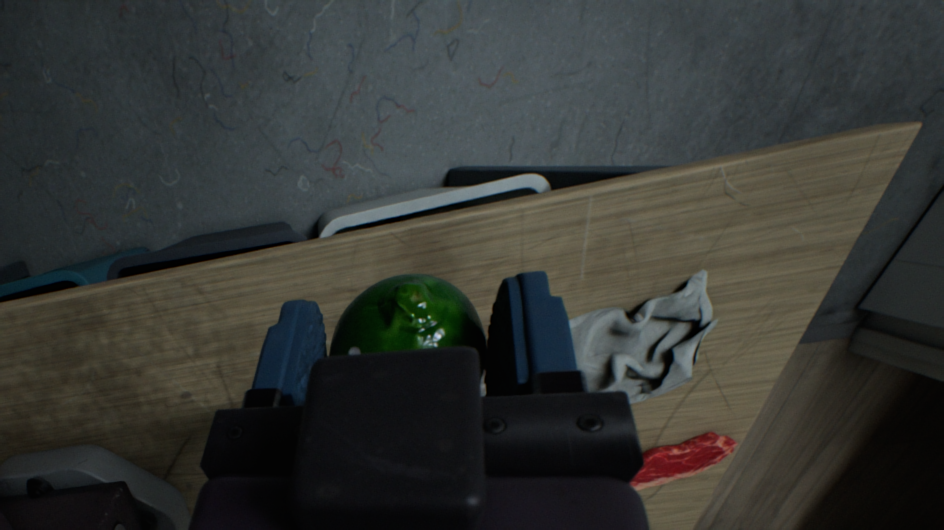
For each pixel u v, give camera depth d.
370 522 0.074
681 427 0.405
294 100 0.888
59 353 0.375
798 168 0.287
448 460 0.069
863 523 1.538
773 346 0.358
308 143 0.929
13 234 1.046
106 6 0.813
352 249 0.321
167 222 1.024
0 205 1.011
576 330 0.349
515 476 0.089
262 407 0.115
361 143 0.927
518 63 0.848
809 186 0.292
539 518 0.082
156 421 0.413
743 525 1.556
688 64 0.844
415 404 0.076
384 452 0.073
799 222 0.305
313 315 0.143
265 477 0.104
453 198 0.587
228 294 0.342
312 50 0.843
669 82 0.860
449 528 0.071
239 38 0.835
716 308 0.341
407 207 0.594
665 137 0.911
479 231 0.313
